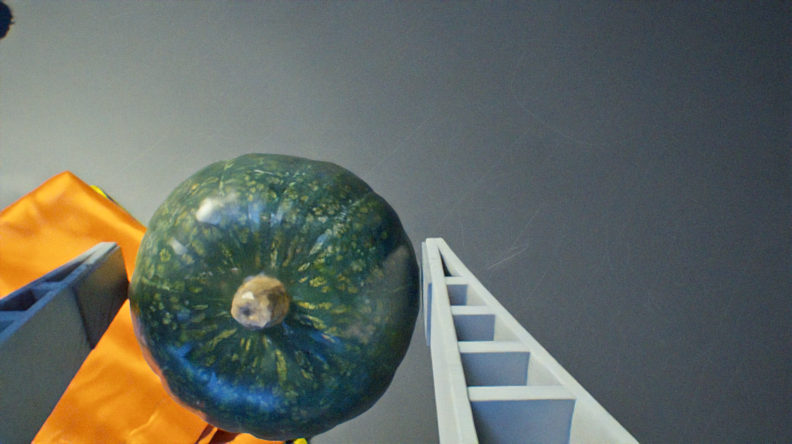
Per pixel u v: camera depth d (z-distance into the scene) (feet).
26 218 1.307
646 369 1.286
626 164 1.562
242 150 1.539
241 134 1.565
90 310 0.401
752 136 1.627
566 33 1.803
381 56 1.726
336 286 0.397
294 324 0.399
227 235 0.397
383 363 0.425
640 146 1.594
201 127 1.572
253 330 0.399
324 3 1.830
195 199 0.413
